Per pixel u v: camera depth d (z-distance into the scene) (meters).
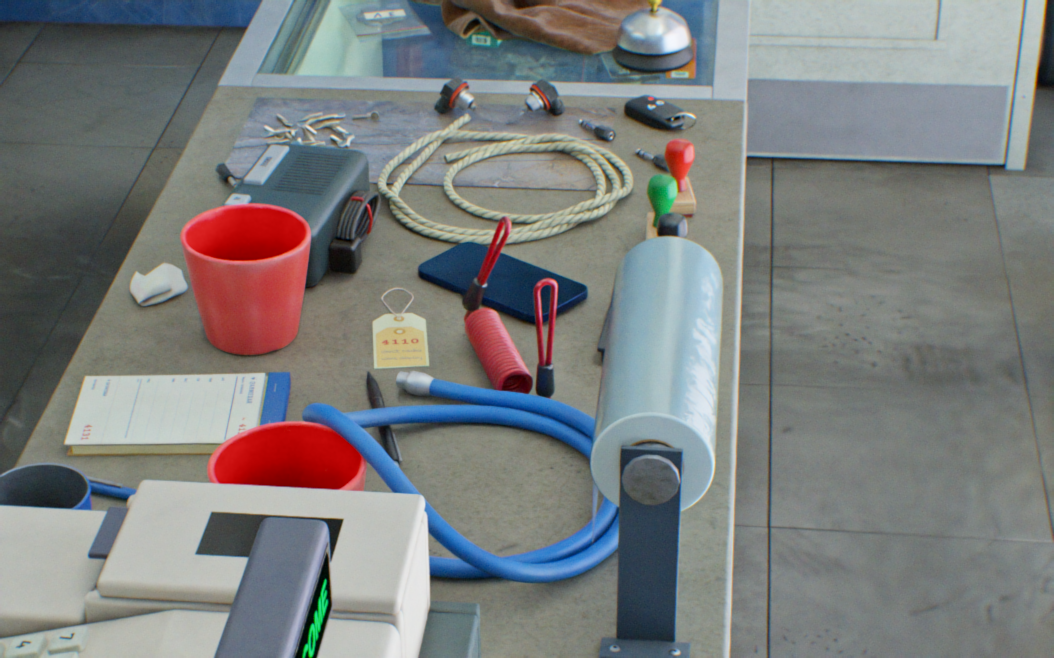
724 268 1.945
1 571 1.316
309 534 1.144
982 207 4.054
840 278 3.840
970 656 2.941
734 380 1.784
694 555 1.580
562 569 1.545
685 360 1.477
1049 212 4.031
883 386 3.532
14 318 3.806
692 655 1.483
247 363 1.829
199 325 1.886
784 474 3.325
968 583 3.079
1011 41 4.049
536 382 1.747
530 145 2.151
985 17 4.032
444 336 1.857
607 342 1.547
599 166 2.124
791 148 4.220
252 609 1.090
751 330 3.696
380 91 2.295
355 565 1.266
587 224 2.025
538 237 1.998
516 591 1.550
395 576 1.256
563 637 1.504
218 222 1.859
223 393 1.769
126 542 1.293
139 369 1.826
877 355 3.615
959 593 3.060
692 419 1.422
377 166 2.139
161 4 4.910
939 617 3.015
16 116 4.529
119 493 1.658
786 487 3.295
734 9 2.458
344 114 2.239
